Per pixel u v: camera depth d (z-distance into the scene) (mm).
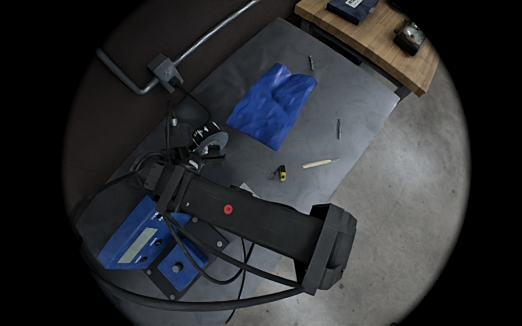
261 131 601
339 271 210
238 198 224
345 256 231
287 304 1276
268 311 1266
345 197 1445
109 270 514
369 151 1526
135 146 647
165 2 384
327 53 682
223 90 648
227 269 520
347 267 1328
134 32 381
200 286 509
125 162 594
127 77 440
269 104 628
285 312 1263
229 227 217
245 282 512
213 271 519
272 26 716
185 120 625
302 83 605
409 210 1413
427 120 1591
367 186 1462
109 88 427
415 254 1332
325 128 613
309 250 188
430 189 1447
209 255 518
